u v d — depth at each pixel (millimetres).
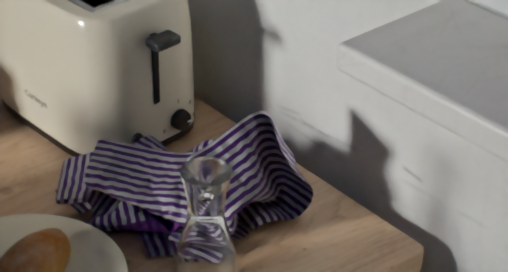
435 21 834
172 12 1038
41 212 1013
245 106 1195
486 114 711
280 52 1105
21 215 976
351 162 1076
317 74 1068
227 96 1217
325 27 1031
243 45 1154
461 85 745
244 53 1158
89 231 961
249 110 1191
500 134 697
